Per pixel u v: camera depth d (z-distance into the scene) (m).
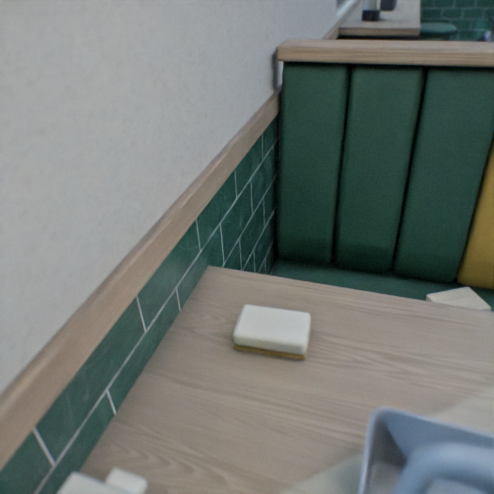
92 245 0.486
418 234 1.129
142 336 0.611
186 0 0.613
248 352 0.646
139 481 0.360
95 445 0.535
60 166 0.420
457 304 0.981
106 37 0.459
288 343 0.617
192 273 0.753
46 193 0.408
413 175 1.076
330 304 0.724
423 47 0.945
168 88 0.599
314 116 1.084
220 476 0.498
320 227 1.204
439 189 1.067
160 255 0.607
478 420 0.542
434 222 1.104
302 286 0.764
